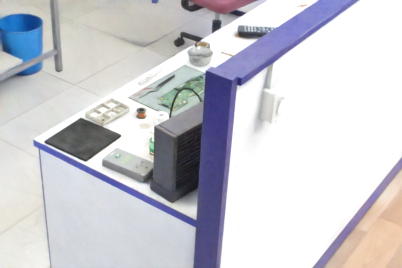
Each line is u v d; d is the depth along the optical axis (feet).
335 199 8.113
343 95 6.906
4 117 11.329
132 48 13.625
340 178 7.959
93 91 12.166
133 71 12.844
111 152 6.275
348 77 6.828
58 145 6.423
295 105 5.883
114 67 12.937
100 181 6.210
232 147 5.107
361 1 6.323
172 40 14.014
